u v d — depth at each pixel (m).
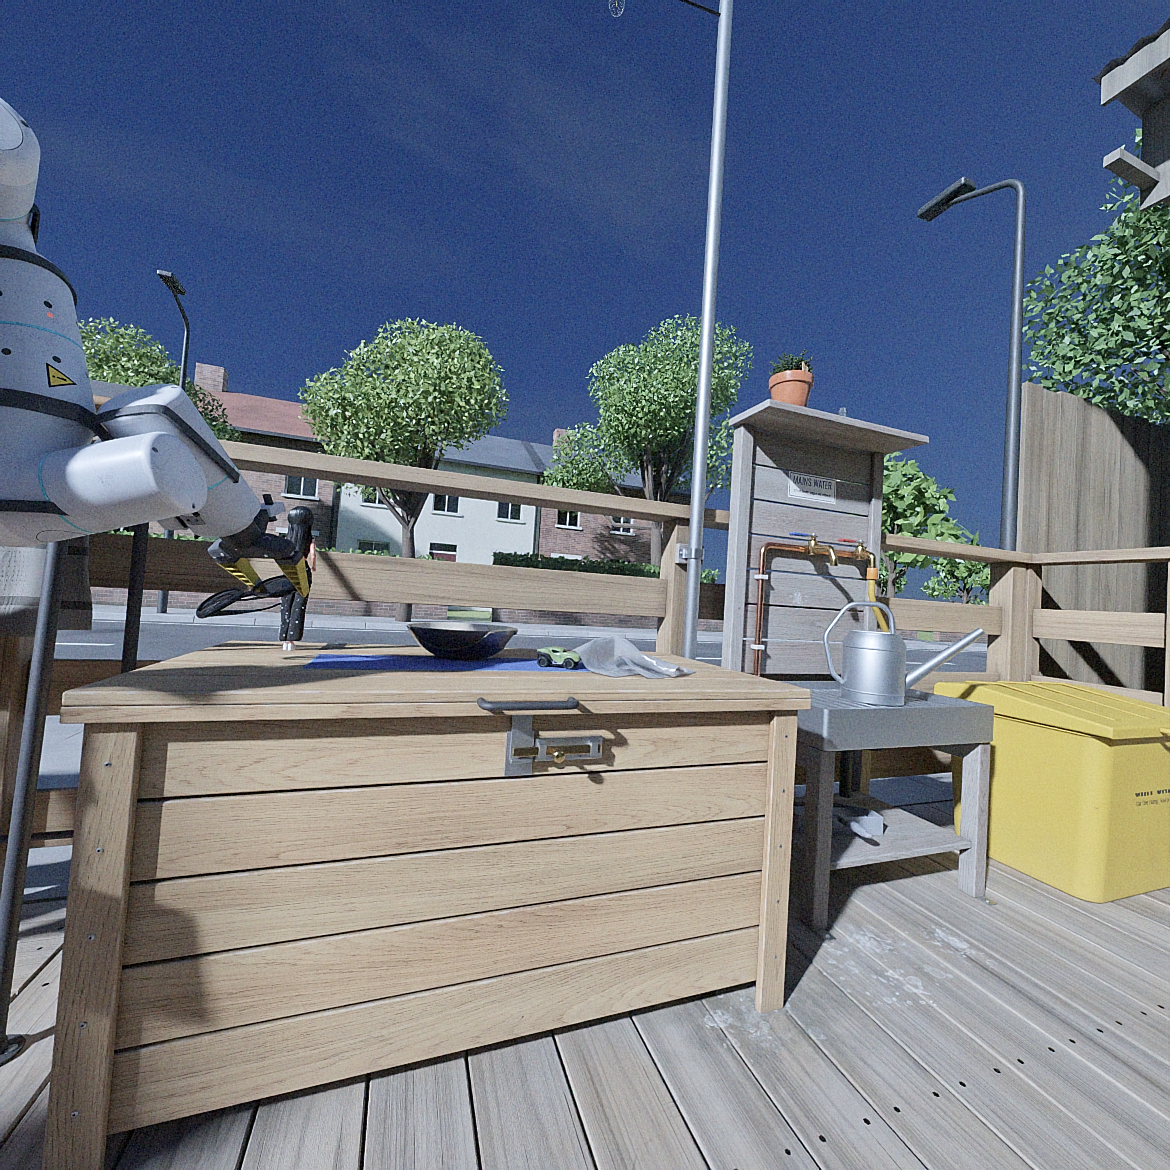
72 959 0.595
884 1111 0.762
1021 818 1.525
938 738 1.310
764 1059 0.838
